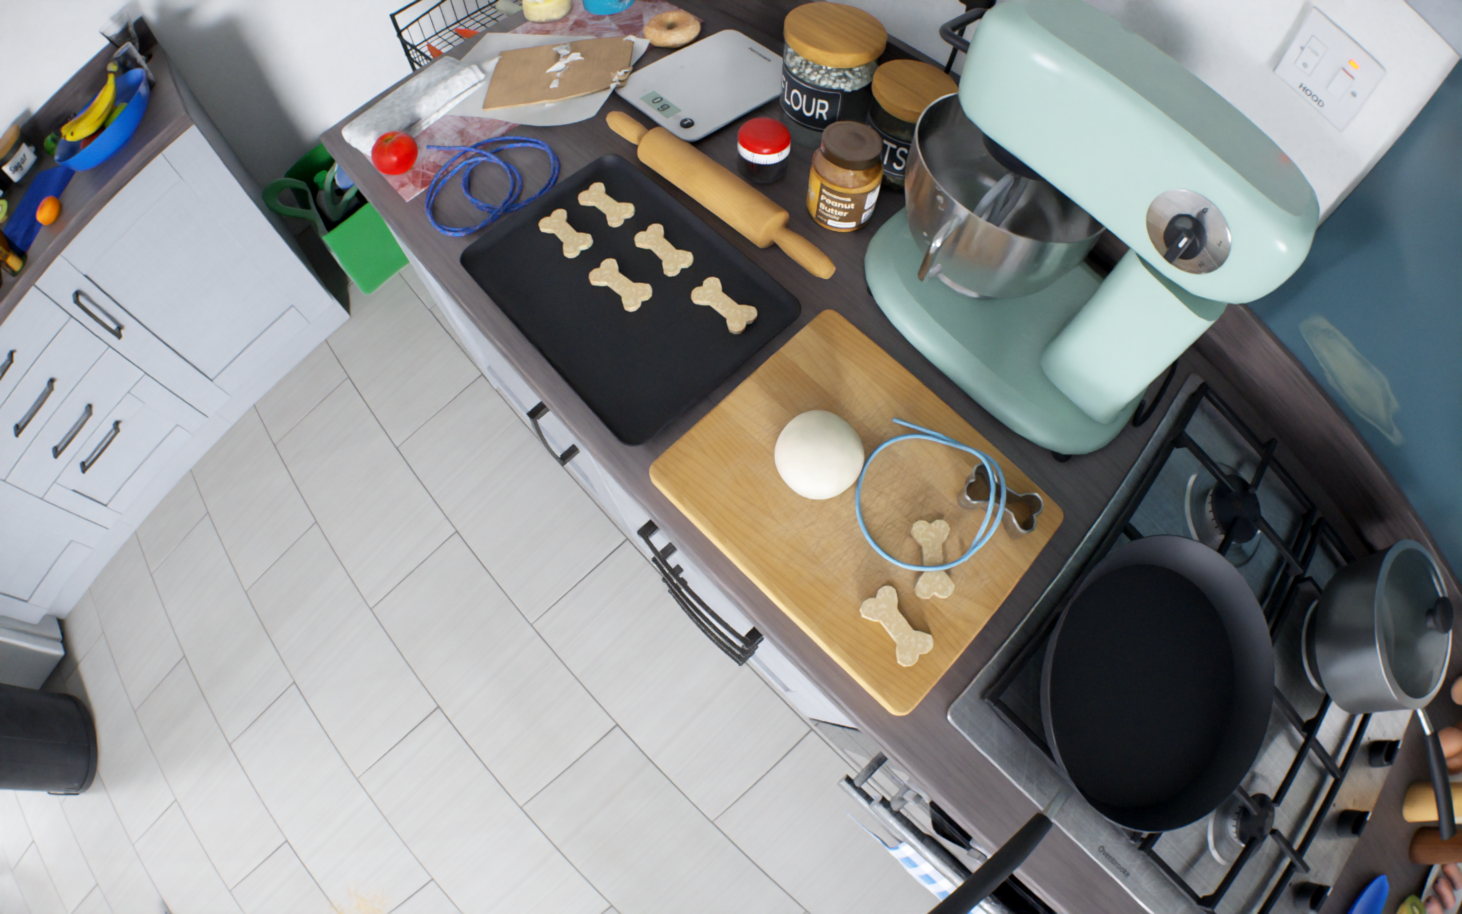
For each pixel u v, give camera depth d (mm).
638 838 1278
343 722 1358
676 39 841
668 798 1312
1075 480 614
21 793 1162
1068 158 422
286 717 1355
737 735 1363
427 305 1781
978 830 495
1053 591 567
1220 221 348
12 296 786
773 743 1355
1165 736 467
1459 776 406
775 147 701
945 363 634
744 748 1352
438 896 1210
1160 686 484
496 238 725
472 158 770
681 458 609
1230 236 349
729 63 820
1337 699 453
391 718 1367
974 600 556
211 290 1271
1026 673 540
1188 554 502
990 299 650
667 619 1460
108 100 818
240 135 1495
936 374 658
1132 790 452
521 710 1383
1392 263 385
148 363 1222
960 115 591
